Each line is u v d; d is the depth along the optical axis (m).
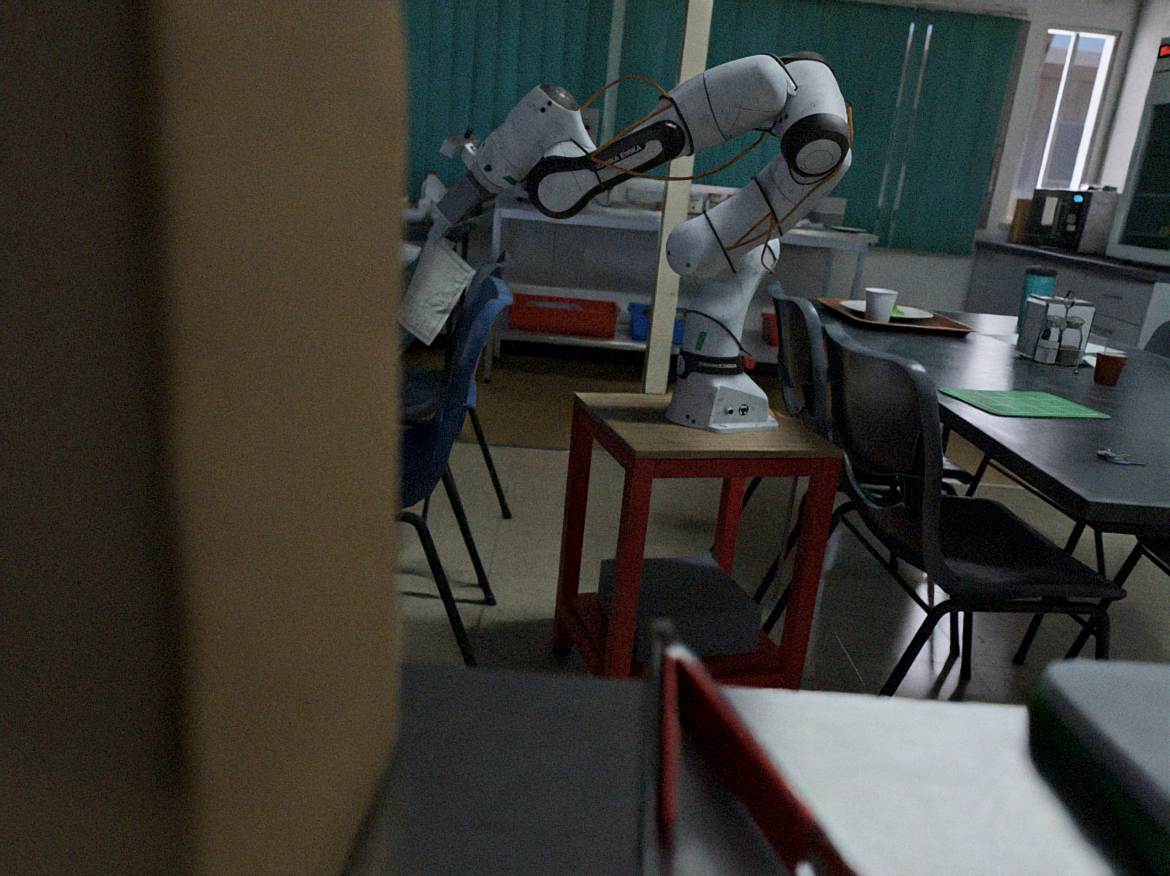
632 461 1.569
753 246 1.599
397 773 0.299
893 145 4.739
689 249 1.597
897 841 0.290
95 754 0.150
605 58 4.631
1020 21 4.603
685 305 5.083
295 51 0.159
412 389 2.489
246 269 0.150
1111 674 0.360
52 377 0.131
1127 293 3.647
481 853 0.268
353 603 0.230
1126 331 3.633
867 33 4.594
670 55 4.618
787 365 2.299
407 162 4.749
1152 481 1.210
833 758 0.329
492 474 2.761
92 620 0.142
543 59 4.606
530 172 1.421
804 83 1.383
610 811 0.291
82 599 0.141
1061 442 1.367
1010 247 4.593
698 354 1.704
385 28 0.221
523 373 4.723
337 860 0.243
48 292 0.127
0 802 0.160
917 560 1.589
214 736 0.156
